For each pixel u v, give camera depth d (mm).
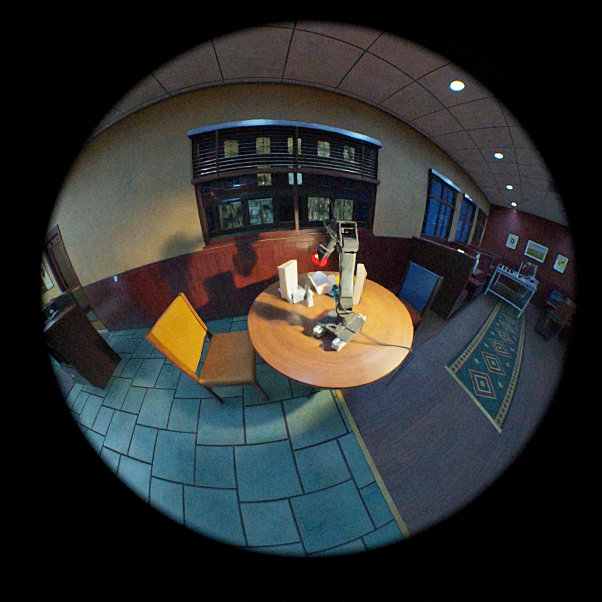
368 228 1835
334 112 905
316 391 1042
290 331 705
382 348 588
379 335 659
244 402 914
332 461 551
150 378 852
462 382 822
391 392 957
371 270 2164
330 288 999
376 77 433
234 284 1647
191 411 737
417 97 511
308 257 1761
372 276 2234
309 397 993
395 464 455
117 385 596
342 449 621
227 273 1552
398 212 1774
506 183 978
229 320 1804
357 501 289
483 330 1304
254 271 1647
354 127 1039
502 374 660
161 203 913
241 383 736
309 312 837
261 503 278
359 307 869
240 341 951
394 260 2210
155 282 1258
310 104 814
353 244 534
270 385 1077
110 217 651
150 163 642
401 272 2416
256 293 1799
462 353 1105
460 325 1506
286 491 370
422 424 649
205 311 1691
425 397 837
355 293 853
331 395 1003
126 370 795
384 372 482
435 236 2299
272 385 1078
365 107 888
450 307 1577
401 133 1122
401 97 599
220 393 945
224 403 874
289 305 898
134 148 449
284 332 698
